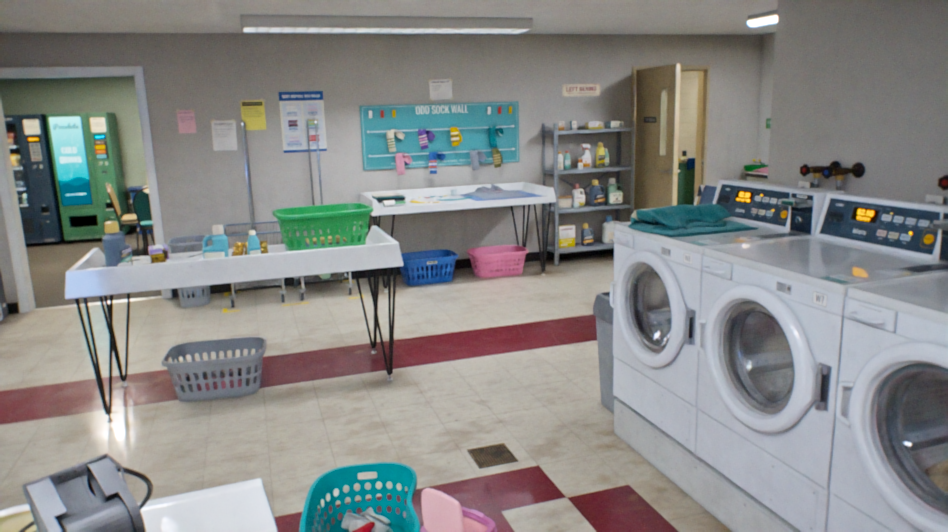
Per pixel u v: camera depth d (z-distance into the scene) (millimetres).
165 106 6378
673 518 2840
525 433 3633
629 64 7730
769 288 2395
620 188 7772
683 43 7887
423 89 7077
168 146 6448
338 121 6877
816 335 2212
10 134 9668
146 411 4068
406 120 7064
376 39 6842
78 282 3678
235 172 6671
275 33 6549
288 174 6825
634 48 7712
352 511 2847
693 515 2857
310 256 4032
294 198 6886
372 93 6928
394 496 2852
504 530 2796
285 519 2924
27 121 9465
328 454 3476
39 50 5995
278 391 4303
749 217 3269
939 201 2731
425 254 7190
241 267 3921
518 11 5646
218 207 6683
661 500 2973
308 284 7053
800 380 2237
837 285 2114
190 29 6086
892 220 2573
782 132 3535
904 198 2913
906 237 2502
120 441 3694
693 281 2807
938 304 1883
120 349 5206
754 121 8376
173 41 6299
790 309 2295
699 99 8200
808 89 3348
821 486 2262
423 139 7063
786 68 3469
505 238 7662
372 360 4795
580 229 7926
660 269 2949
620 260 3350
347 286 6916
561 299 6185
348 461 3399
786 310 2288
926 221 2445
